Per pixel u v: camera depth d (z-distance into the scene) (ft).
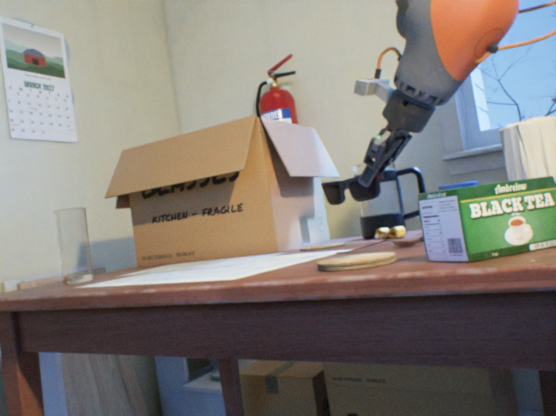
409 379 4.803
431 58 2.646
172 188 4.244
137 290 2.428
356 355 2.022
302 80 7.089
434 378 4.678
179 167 3.934
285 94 6.769
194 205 4.127
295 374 5.763
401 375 4.844
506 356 1.727
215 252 4.031
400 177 6.390
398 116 2.874
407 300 1.904
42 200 6.068
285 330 2.195
